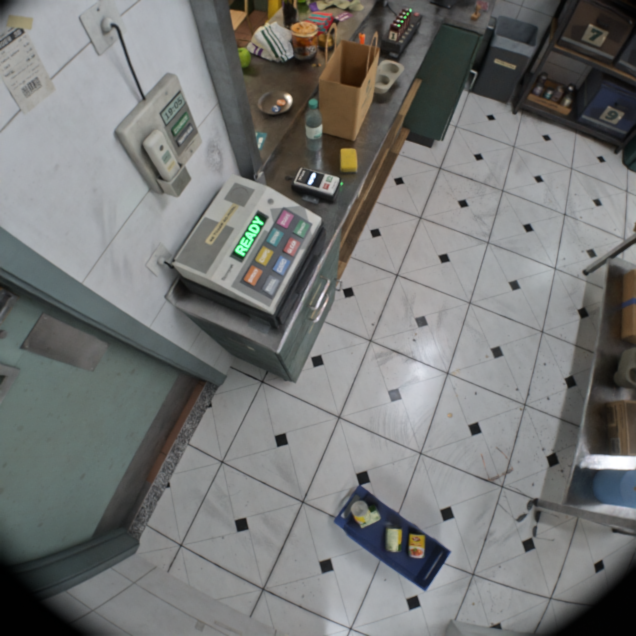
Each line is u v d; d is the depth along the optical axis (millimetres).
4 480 855
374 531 1687
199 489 1767
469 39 1802
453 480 1772
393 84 1554
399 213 2377
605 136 2507
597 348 1768
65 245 692
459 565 1617
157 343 1158
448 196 2426
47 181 598
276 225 1081
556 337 2047
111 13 561
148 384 1455
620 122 2382
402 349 2034
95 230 753
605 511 1469
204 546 1664
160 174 814
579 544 1622
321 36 1572
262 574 1617
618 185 2472
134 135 710
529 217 2361
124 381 1279
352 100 1249
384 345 2044
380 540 1671
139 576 1461
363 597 1573
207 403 1930
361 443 1849
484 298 2145
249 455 1831
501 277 2196
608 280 1912
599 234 2311
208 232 1043
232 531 1693
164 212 955
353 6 1733
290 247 1075
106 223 776
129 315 964
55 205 634
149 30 660
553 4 2246
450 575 1601
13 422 839
